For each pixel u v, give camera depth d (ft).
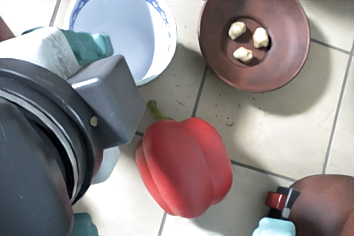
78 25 0.936
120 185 1.064
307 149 1.202
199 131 0.910
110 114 0.466
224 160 0.926
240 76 1.125
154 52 1.057
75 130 0.435
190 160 0.870
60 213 0.389
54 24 1.062
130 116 0.503
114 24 1.067
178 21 1.143
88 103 0.462
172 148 0.857
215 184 0.913
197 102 1.135
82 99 0.459
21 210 0.347
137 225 1.065
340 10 1.270
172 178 0.867
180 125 0.900
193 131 0.909
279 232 0.479
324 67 1.240
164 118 0.988
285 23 1.165
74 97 0.445
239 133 1.156
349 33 1.270
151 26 1.021
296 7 1.132
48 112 0.406
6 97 0.387
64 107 0.427
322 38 1.247
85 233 0.478
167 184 0.881
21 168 0.347
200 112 1.134
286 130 1.192
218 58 1.116
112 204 1.054
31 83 0.417
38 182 0.363
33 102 0.401
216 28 1.128
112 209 1.053
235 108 1.160
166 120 0.901
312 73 1.229
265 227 0.493
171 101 1.117
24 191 0.350
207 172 0.900
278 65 1.153
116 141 0.485
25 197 0.351
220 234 1.116
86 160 0.456
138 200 1.071
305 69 1.224
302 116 1.208
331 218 0.994
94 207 1.043
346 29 1.269
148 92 1.104
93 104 0.462
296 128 1.200
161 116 0.994
